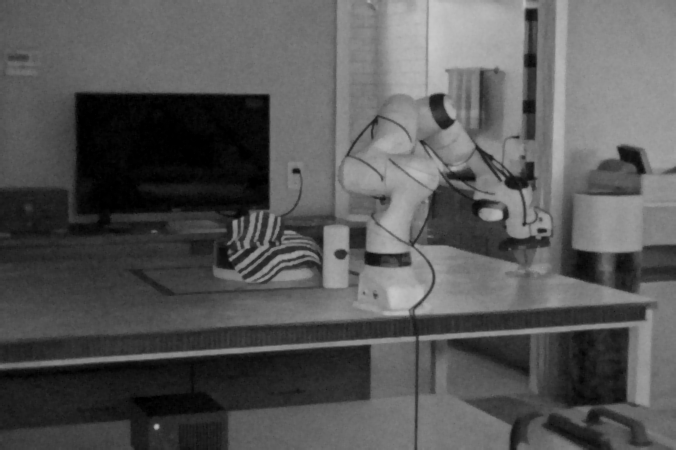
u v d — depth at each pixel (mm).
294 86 5003
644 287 5153
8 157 4614
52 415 4297
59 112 4668
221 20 4866
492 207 3701
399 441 3953
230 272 3703
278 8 4948
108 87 4727
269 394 4588
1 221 4353
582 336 4440
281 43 4966
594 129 5544
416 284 3195
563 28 5421
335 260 3548
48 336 2828
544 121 5500
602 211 4360
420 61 7998
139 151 4639
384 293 3176
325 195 5097
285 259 3659
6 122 4600
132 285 3588
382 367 6129
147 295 3412
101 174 4594
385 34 8475
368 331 3068
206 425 3704
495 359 6336
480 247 6277
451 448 3879
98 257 4305
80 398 4328
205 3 4836
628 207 4362
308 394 4646
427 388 5697
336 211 5106
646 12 5588
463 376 5947
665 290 5193
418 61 8025
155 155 4662
